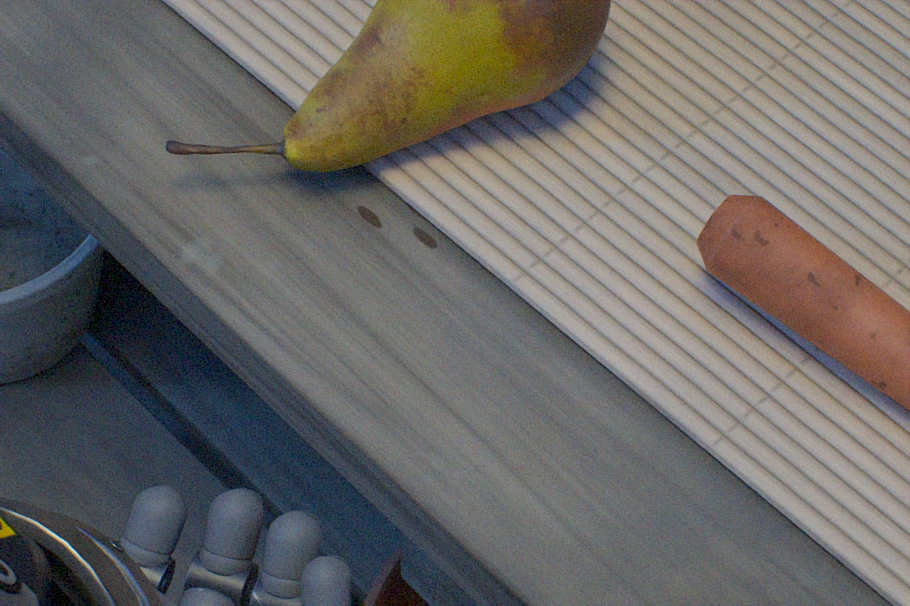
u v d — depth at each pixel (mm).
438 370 717
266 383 729
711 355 718
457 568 698
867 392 713
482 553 682
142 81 775
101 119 765
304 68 775
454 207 746
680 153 762
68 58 779
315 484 1320
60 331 1320
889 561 681
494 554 682
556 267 734
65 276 1250
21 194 1390
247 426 1340
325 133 730
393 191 754
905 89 782
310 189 753
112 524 1300
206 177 754
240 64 779
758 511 694
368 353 719
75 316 1323
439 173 753
